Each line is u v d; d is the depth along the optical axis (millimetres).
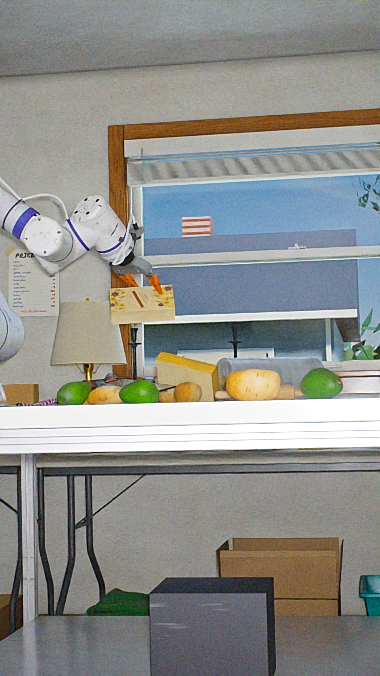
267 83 4593
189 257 4646
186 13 4060
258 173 4539
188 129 4617
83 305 3959
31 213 2886
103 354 3930
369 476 4433
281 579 3724
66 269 4678
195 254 4643
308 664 2883
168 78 4660
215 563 4507
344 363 4520
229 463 3742
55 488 4628
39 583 4614
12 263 4715
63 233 2854
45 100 4738
